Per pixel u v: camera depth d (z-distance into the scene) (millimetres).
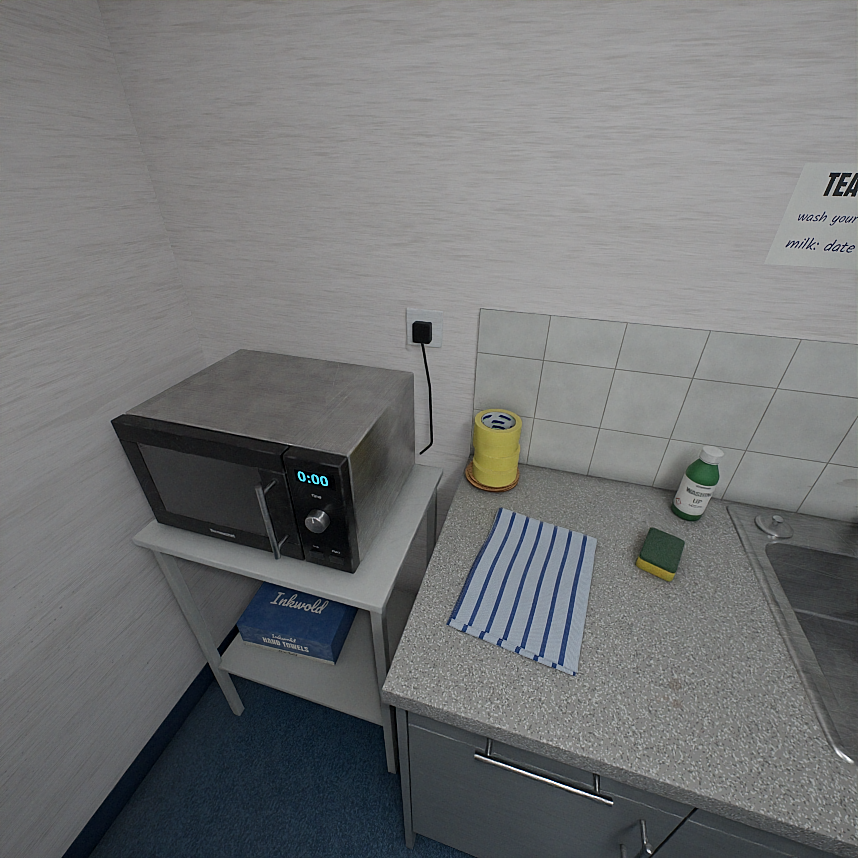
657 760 548
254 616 1258
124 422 803
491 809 834
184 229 1024
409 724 744
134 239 967
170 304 1084
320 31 746
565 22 653
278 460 731
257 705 1421
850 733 576
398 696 614
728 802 514
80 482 937
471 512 931
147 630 1179
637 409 925
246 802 1207
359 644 1302
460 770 782
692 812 629
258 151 881
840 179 655
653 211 744
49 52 764
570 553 830
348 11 721
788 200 686
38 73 753
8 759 886
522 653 661
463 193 813
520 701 606
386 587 834
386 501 962
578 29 653
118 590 1071
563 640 677
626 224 765
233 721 1379
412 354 1023
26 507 843
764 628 707
